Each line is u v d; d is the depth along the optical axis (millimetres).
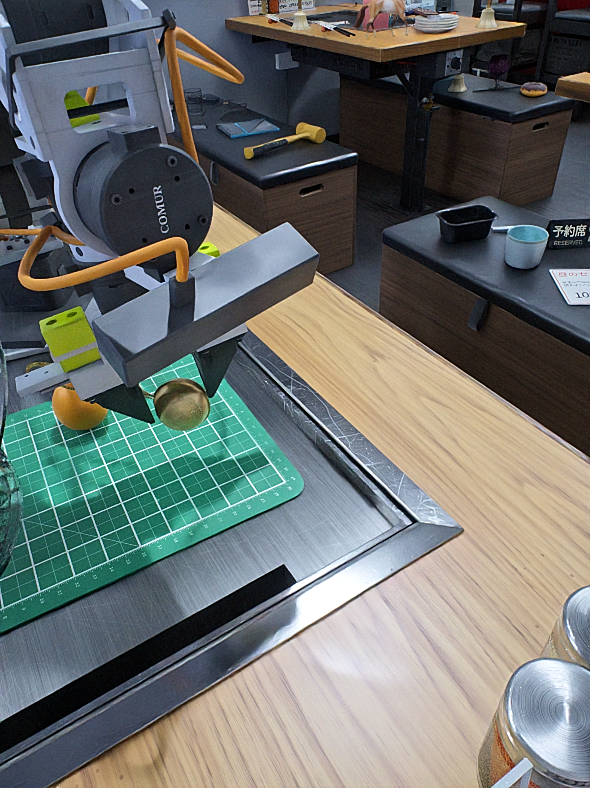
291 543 448
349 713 338
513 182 2507
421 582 401
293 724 335
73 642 394
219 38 2802
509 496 456
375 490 466
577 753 242
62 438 549
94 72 297
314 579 406
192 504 479
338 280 2174
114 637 395
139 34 307
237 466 510
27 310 700
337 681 352
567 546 418
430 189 2836
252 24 2580
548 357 1196
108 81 302
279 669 359
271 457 517
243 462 514
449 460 489
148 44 304
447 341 1451
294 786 311
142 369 287
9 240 683
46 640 396
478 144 2490
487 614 381
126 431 552
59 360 397
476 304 1293
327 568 412
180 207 301
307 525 461
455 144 2598
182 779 316
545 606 383
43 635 399
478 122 2449
